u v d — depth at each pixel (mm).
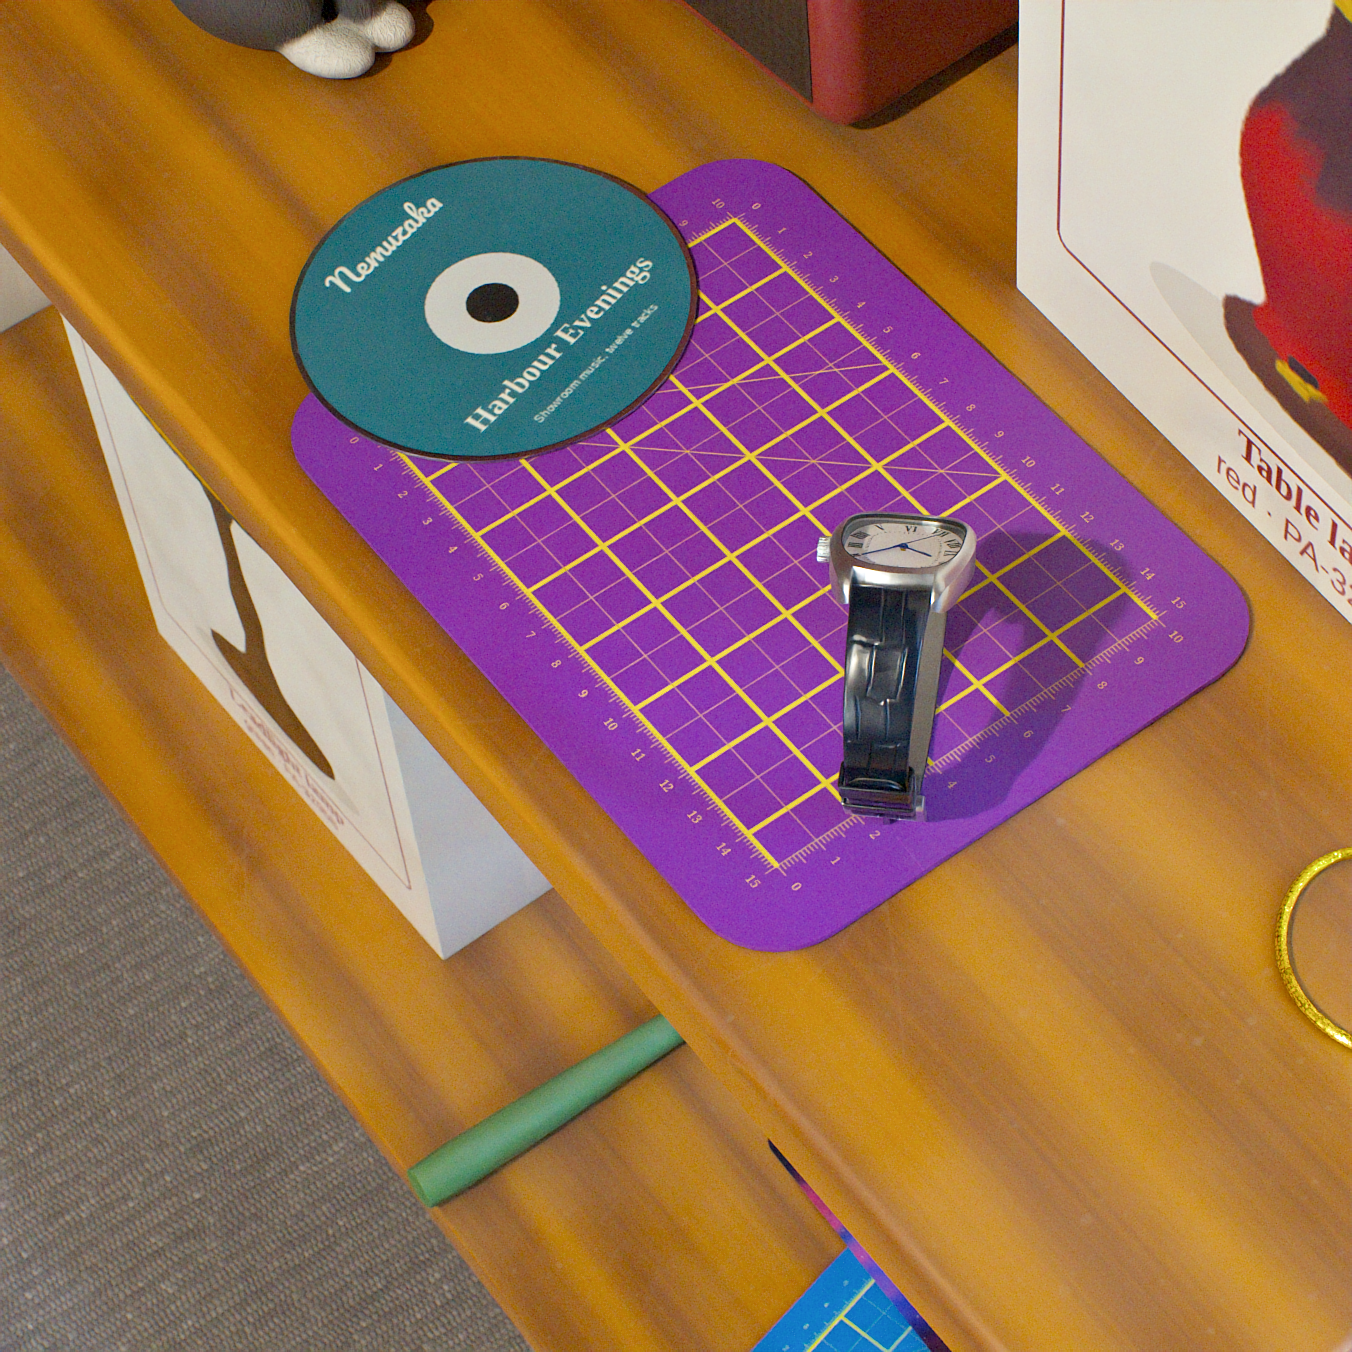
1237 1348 819
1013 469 978
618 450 992
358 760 1506
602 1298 1471
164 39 1110
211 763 1650
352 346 1021
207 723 1664
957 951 889
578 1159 1511
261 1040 1781
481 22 1104
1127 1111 859
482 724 942
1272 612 945
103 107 1094
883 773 871
